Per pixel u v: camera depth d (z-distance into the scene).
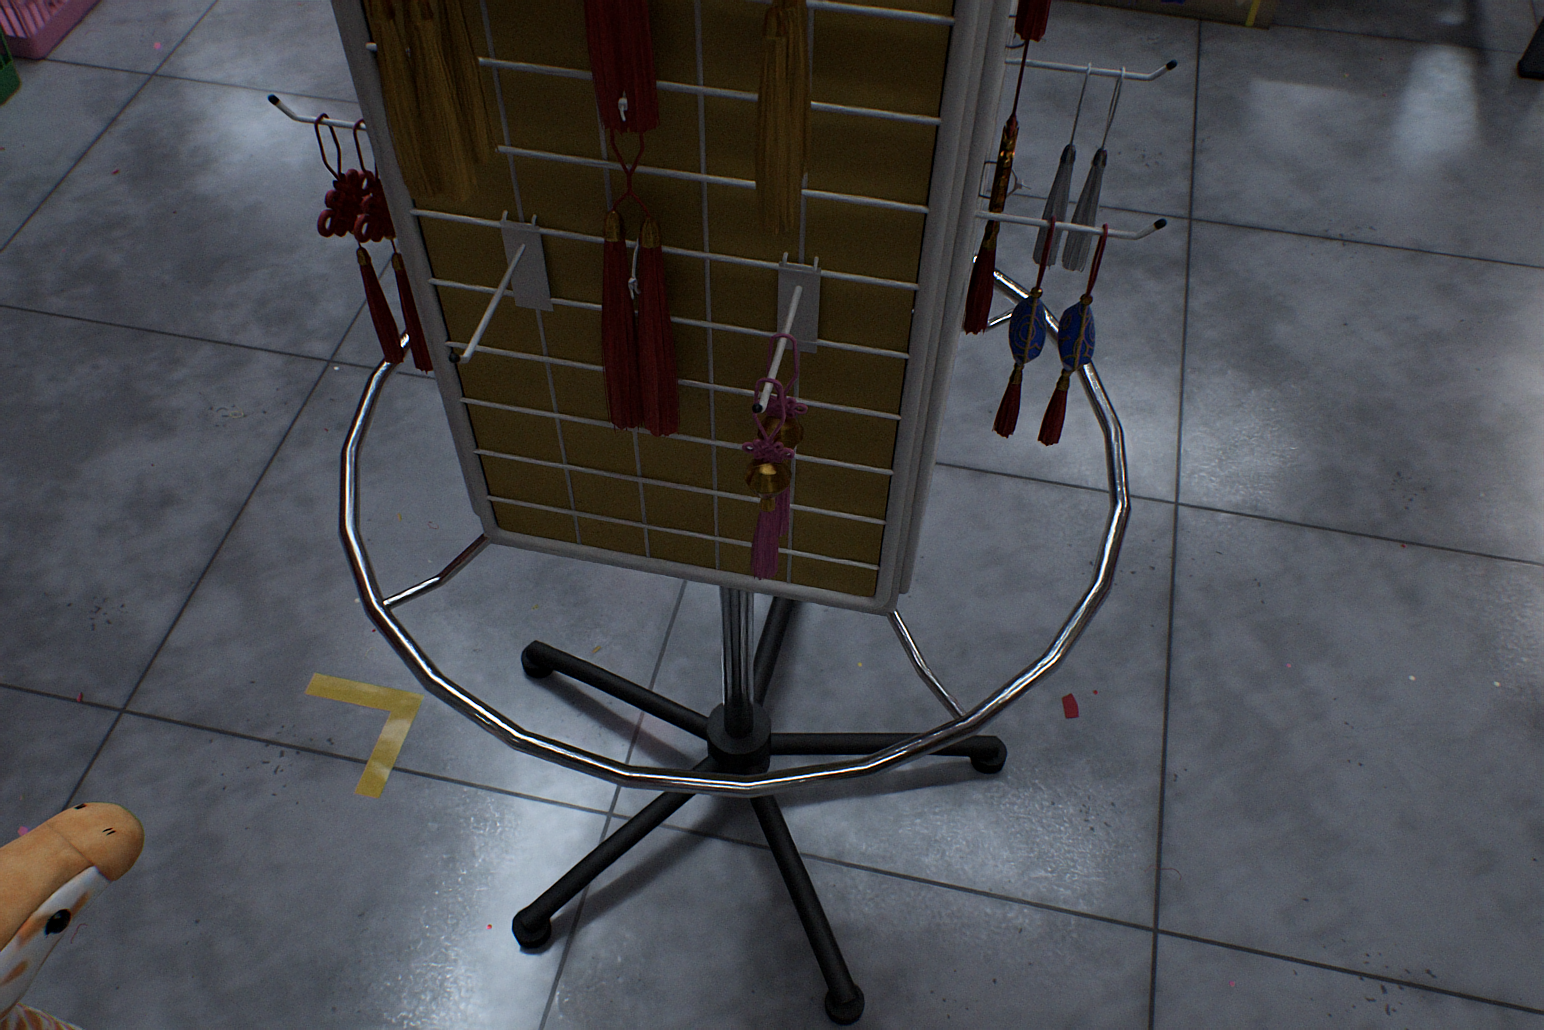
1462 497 1.759
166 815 1.489
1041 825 1.478
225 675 1.600
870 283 0.674
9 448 1.822
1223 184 2.157
